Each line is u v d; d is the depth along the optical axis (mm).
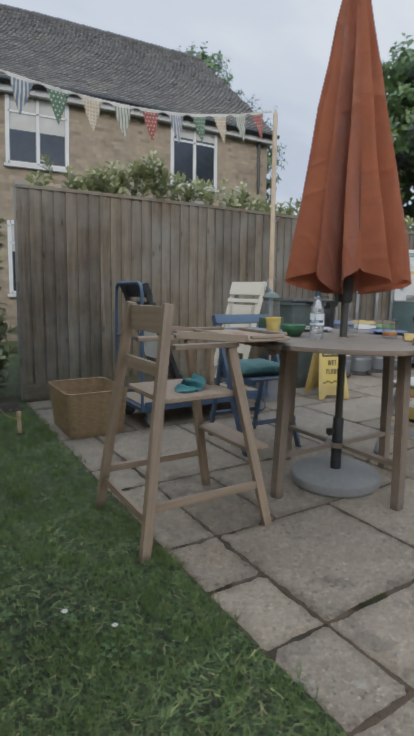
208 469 2343
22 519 1944
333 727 1006
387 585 1540
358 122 2029
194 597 1466
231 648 1253
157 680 1139
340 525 1958
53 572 1587
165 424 3436
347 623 1357
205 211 4689
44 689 1098
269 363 2918
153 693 1099
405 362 1997
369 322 5519
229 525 1951
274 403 4135
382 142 2053
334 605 1439
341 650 1249
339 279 2209
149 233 4419
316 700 1087
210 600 1459
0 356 3977
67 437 3088
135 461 2124
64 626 1292
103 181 4707
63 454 2758
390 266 2098
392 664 1194
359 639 1290
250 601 1460
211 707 1061
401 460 2051
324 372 4315
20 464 2548
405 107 9491
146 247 4419
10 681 1098
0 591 1472
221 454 2815
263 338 1844
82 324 4209
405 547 1780
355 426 3443
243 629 1335
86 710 1044
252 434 1890
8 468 2501
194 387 1900
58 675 1144
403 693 1099
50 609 1395
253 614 1399
